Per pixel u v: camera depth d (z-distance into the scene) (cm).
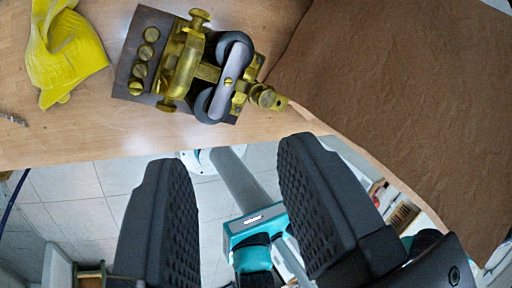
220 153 119.5
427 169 9.0
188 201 7.2
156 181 5.6
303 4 22.9
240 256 64.5
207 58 16.2
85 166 109.3
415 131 10.2
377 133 13.5
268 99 14.9
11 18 9.0
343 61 17.8
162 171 6.0
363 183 129.5
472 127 5.5
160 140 26.9
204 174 149.2
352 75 16.4
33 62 11.7
